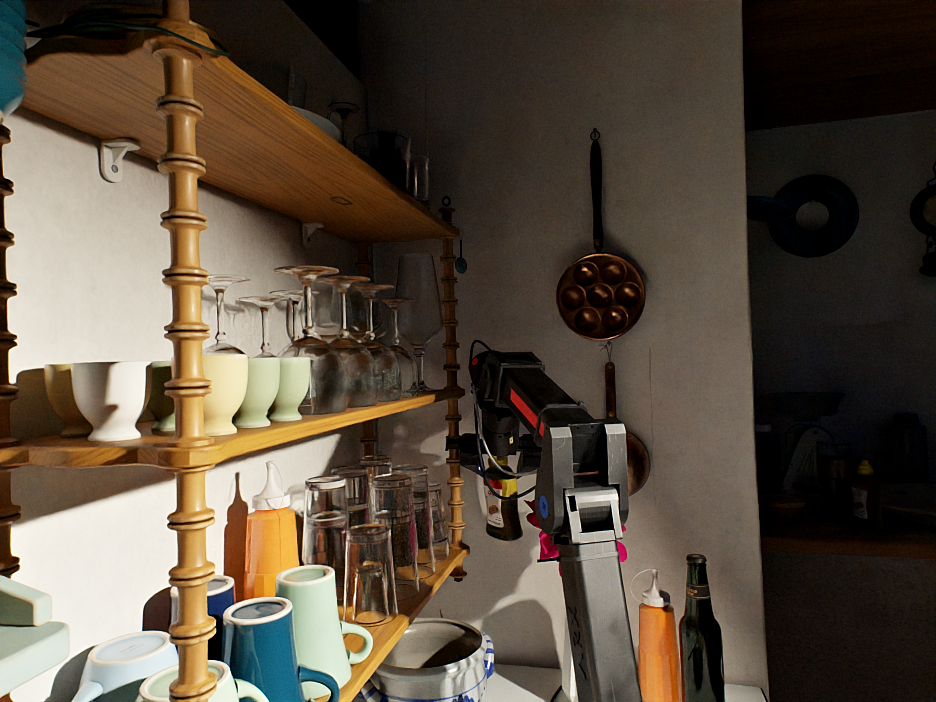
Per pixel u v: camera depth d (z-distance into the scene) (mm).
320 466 997
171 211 422
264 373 528
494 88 1182
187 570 421
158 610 650
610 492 702
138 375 471
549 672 1128
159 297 663
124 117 543
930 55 1588
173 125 427
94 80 474
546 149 1161
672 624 1011
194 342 428
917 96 1842
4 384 466
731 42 1093
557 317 1155
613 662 658
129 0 644
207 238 743
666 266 1113
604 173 1137
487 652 956
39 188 535
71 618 552
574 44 1150
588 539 682
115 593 598
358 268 1131
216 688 432
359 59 1238
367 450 1122
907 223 1963
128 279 623
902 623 1430
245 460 801
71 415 505
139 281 637
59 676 541
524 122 1170
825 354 2009
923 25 1439
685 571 1103
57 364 498
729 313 1089
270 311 870
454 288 1197
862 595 1447
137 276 635
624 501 704
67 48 434
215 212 760
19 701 507
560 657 1149
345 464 1087
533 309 1165
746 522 1082
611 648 661
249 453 810
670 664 1002
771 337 2043
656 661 1003
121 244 616
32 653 353
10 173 511
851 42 1498
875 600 1441
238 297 798
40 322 530
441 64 1206
